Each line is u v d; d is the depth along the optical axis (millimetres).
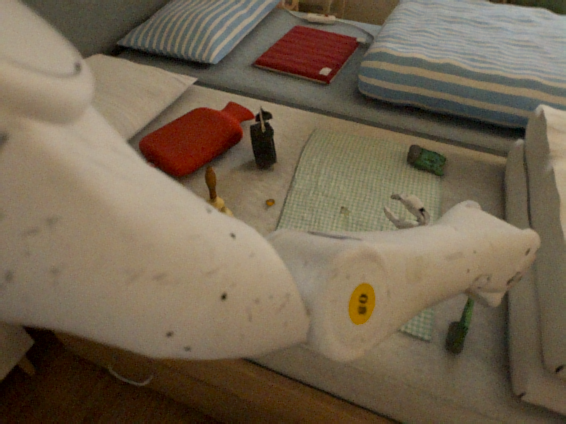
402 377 730
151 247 184
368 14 2914
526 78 1157
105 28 1527
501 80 1166
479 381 720
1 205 139
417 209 658
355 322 287
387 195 1045
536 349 649
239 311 223
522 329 704
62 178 147
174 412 1204
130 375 1209
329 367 765
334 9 2981
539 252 741
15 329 1094
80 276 167
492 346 765
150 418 1191
